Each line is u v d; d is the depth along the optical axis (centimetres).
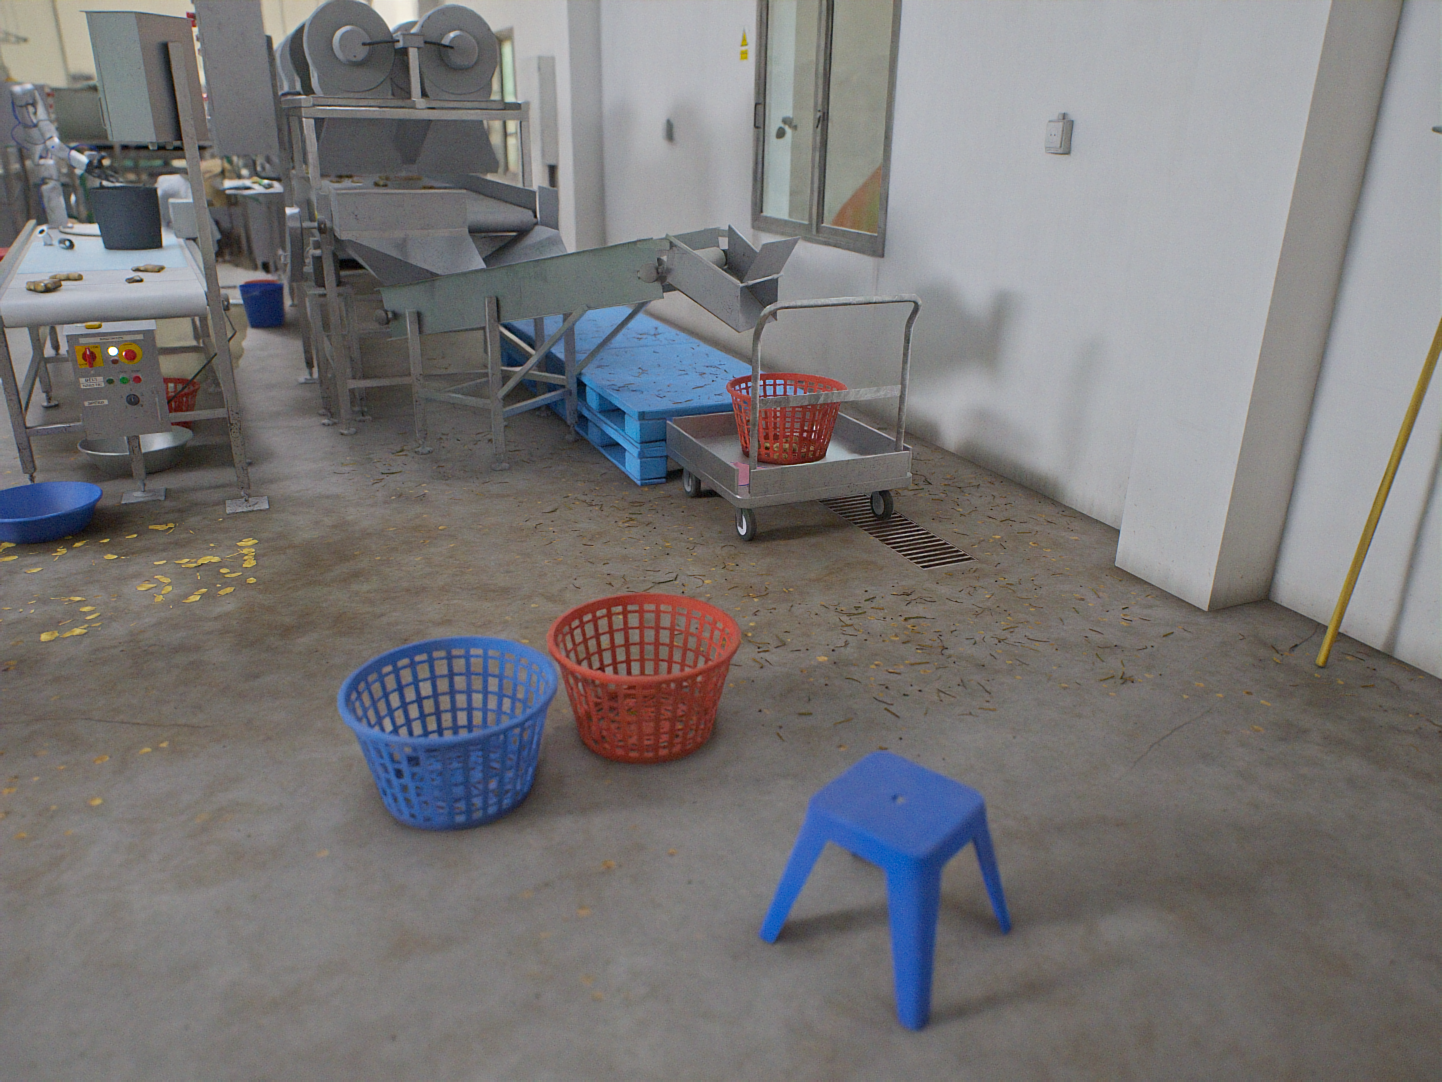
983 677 276.5
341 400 468.4
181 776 229.7
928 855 166.3
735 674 275.8
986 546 361.8
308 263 478.1
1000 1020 171.0
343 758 237.1
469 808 211.5
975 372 441.5
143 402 367.2
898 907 168.2
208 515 377.2
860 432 400.3
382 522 373.6
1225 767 239.5
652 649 288.0
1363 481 292.2
